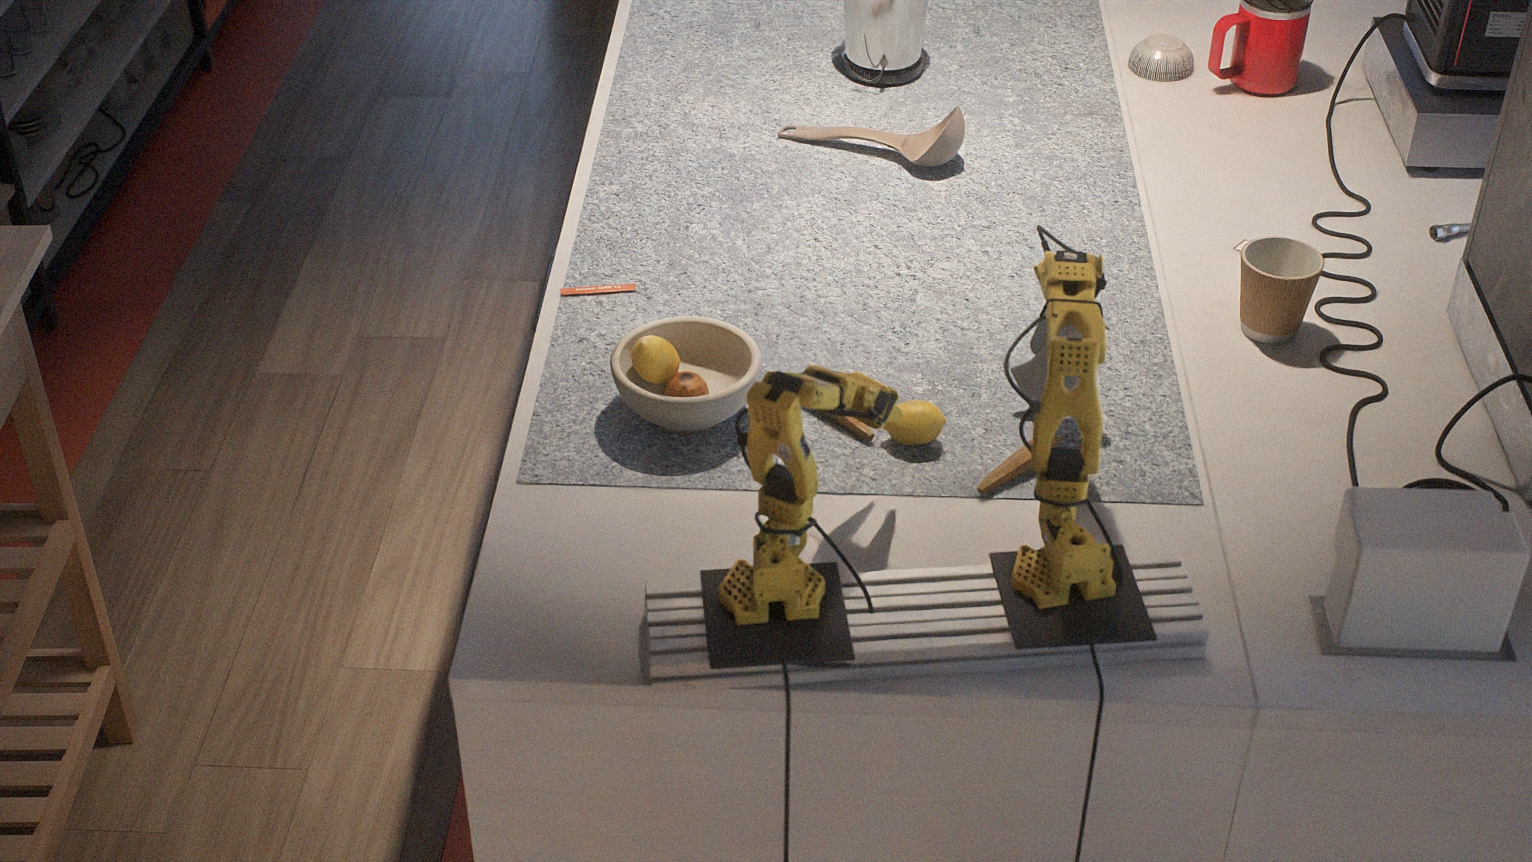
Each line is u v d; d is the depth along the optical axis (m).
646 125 2.925
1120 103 2.994
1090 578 1.994
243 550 3.509
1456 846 2.071
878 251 2.642
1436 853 2.079
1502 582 1.957
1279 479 2.251
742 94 3.007
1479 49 2.758
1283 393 2.387
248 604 3.394
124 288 4.200
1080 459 2.005
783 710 1.990
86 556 2.912
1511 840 2.061
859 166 2.828
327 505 3.613
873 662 1.980
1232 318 2.519
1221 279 2.594
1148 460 2.275
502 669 1.994
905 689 1.974
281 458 3.726
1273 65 2.973
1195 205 2.748
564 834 2.125
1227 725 1.974
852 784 2.055
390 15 5.295
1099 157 2.853
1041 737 1.998
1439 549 1.940
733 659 1.942
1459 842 2.067
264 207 4.476
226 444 3.760
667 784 2.068
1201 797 2.042
